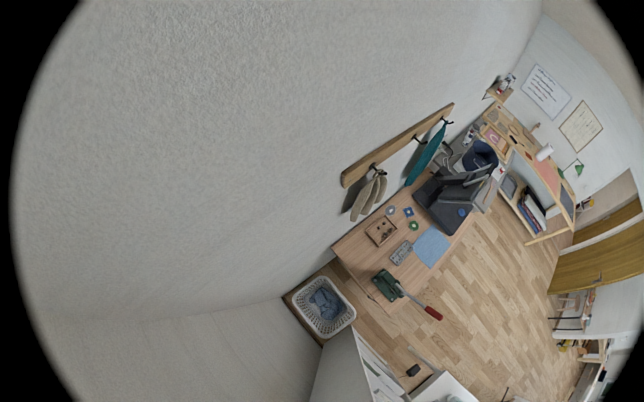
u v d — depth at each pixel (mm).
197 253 290
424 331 1501
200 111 136
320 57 176
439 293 1655
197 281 358
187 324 429
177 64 85
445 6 171
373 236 1110
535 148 1373
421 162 786
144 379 128
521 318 1377
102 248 107
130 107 75
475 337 1397
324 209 579
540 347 1078
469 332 1435
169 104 106
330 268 1798
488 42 358
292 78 179
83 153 50
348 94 259
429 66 316
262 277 698
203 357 377
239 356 540
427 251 1069
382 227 1131
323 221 665
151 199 151
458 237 1097
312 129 274
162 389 151
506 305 1496
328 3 117
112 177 92
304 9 113
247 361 554
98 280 109
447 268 1757
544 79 893
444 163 1239
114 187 99
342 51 184
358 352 866
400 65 266
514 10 223
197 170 182
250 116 184
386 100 334
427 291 1673
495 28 296
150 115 97
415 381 1261
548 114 1106
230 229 319
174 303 340
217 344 490
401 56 247
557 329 1033
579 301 875
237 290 613
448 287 1673
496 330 1385
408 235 1114
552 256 1654
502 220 1954
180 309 388
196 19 66
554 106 966
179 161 155
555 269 1536
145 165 122
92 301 98
